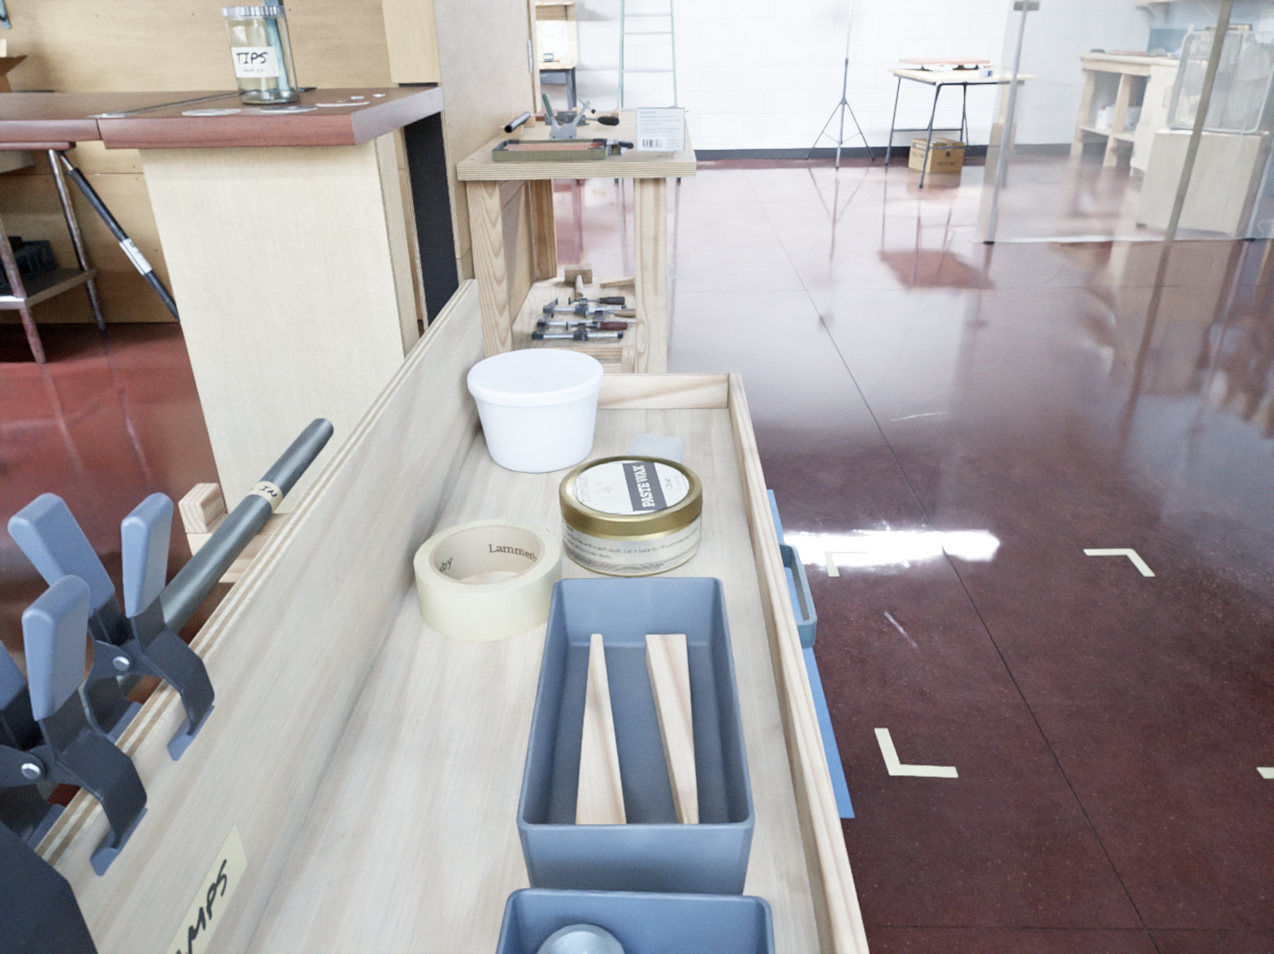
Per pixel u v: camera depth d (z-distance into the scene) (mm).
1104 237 5517
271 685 410
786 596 551
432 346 698
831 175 7852
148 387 3509
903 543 2371
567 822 438
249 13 1711
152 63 3771
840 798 1603
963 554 2318
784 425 3070
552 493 752
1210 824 1537
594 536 627
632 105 8668
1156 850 1492
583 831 377
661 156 2429
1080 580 2202
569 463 786
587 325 3139
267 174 1730
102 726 322
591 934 339
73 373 3669
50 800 1633
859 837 1526
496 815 448
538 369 787
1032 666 1917
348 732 503
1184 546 2333
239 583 400
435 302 2470
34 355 3761
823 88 8556
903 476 2715
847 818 1563
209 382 1924
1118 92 7787
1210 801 1582
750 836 381
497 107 2966
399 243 1855
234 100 1917
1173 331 3887
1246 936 1351
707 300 4447
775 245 5489
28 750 275
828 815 399
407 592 625
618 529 616
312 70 3767
